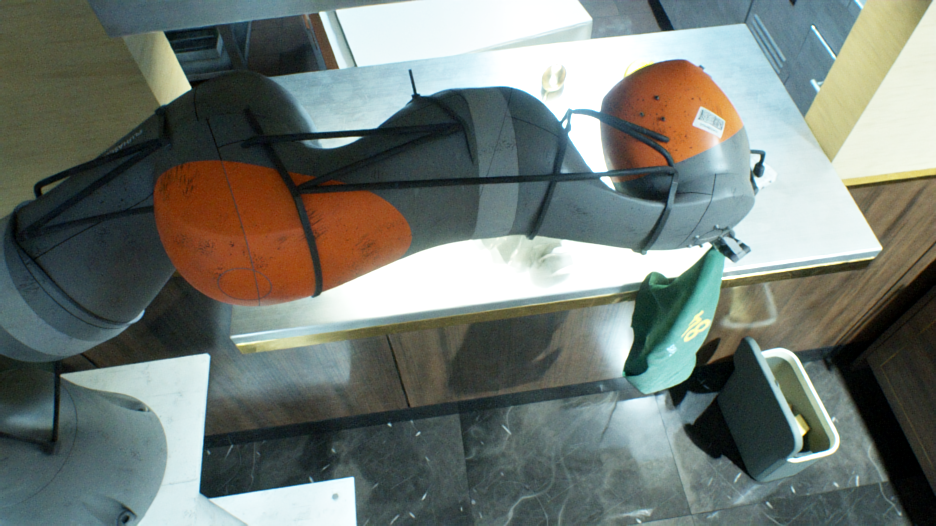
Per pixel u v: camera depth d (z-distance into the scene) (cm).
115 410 85.5
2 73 78.8
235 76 52.9
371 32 163.2
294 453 188.3
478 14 166.0
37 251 49.8
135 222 53.0
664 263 106.1
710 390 195.2
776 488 178.2
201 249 44.2
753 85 129.6
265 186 45.1
